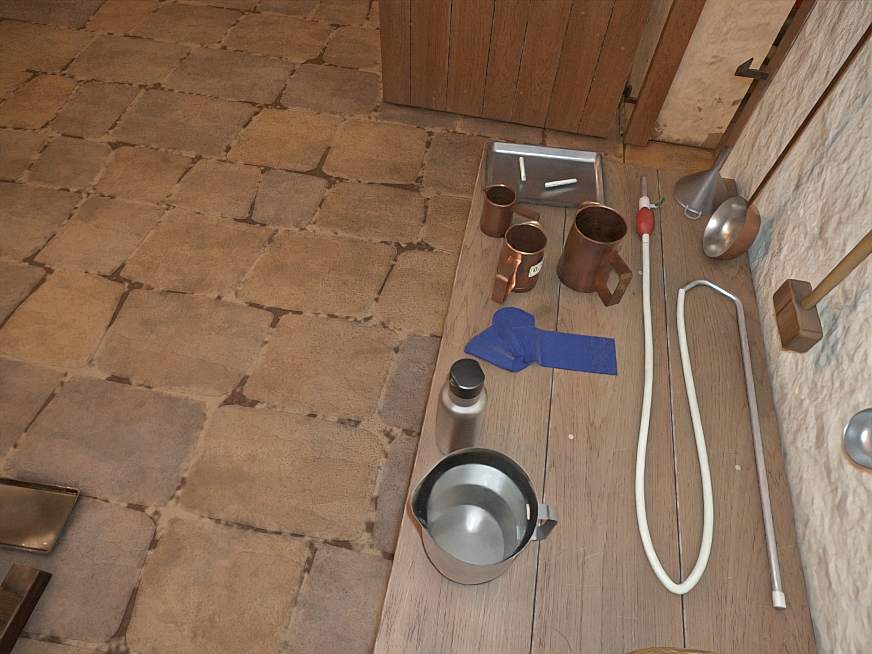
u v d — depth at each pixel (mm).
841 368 831
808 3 1120
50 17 3221
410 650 753
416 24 2484
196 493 1707
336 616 1529
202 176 2504
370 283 2190
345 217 2389
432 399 967
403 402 1904
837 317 861
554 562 822
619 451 924
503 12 2359
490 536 837
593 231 1111
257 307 2113
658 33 2393
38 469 1733
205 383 1919
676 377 1007
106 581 1560
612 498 879
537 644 762
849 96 930
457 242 2327
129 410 1854
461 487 820
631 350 1037
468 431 818
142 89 2864
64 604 1524
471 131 2752
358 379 1948
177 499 1699
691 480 899
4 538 1613
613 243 999
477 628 770
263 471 1752
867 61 897
